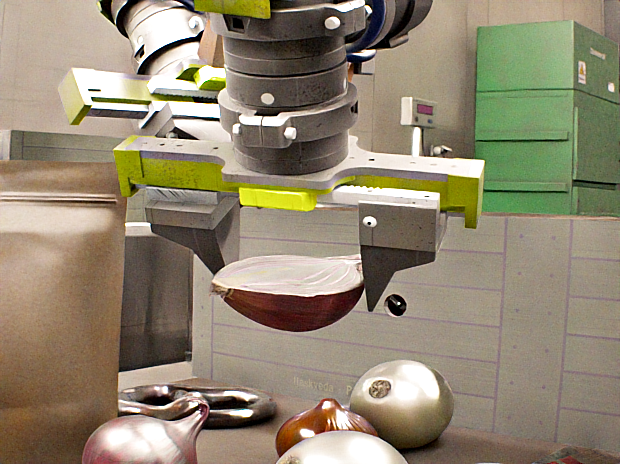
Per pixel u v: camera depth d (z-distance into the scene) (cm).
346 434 48.9
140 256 312.1
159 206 46.3
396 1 42.4
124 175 46.6
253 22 37.2
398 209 42.3
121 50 298.2
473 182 41.4
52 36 274.8
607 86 478.7
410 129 445.3
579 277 72.2
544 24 445.8
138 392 81.4
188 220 46.1
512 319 76.0
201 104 52.4
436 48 461.2
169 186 46.5
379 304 84.2
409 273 82.2
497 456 69.6
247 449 70.6
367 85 413.8
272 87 39.3
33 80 270.8
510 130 460.6
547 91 446.9
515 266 75.7
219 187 45.7
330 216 87.4
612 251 70.4
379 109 422.7
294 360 90.6
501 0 518.9
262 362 93.2
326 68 39.6
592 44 458.7
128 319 309.3
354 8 37.7
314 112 39.9
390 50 427.3
